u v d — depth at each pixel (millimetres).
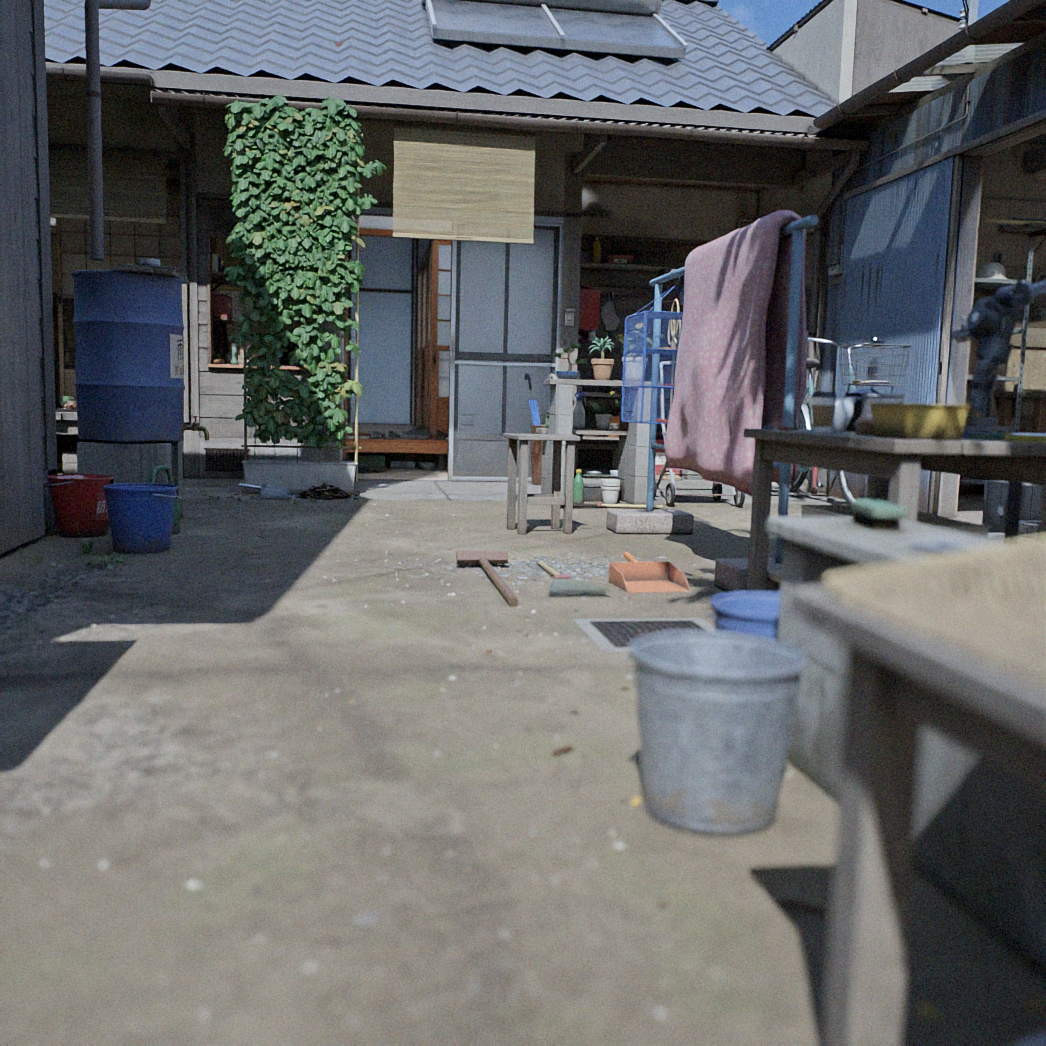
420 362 11432
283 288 6276
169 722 1917
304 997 1051
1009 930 1175
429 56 7130
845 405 2854
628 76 7230
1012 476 2482
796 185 7807
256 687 2159
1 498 3674
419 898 1265
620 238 8617
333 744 1818
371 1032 996
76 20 6995
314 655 2438
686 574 3747
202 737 1837
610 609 3074
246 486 6152
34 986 1058
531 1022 1018
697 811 1463
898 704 852
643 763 1535
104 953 1123
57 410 7469
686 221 8687
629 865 1370
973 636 732
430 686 2200
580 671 2355
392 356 12603
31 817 1475
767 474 3055
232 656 2410
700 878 1338
